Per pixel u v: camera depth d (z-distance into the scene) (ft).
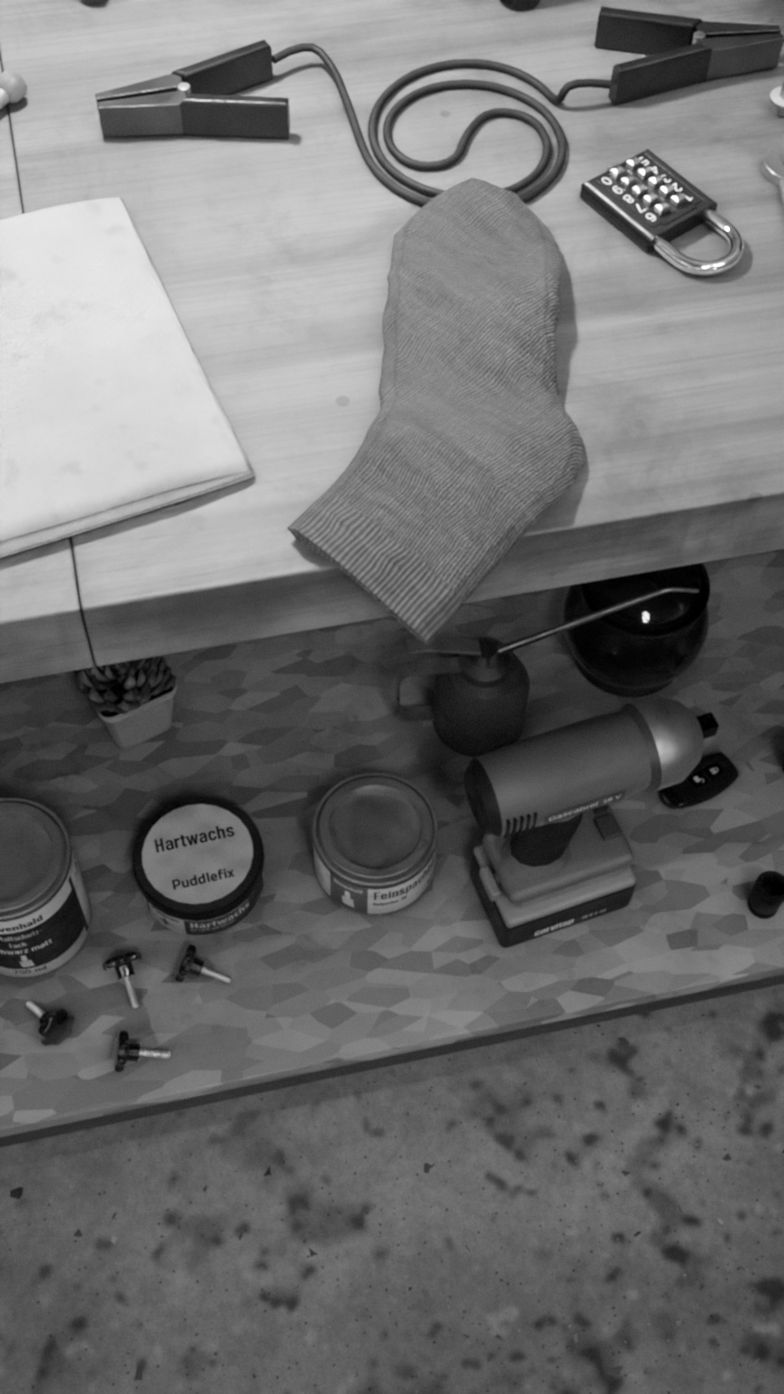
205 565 1.985
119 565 1.983
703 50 2.443
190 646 2.062
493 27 2.565
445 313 2.152
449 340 2.140
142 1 2.586
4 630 1.947
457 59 2.500
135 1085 3.981
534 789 3.589
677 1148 4.571
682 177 2.336
